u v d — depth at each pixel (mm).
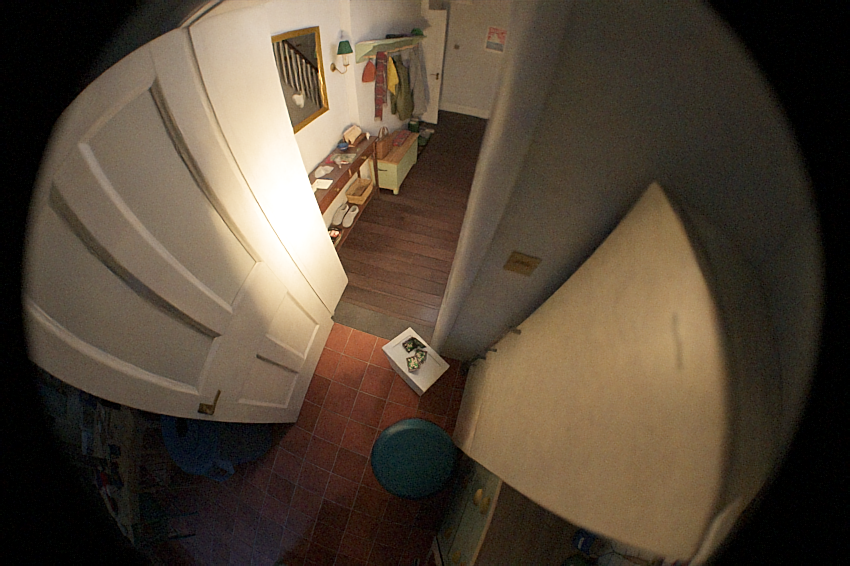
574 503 252
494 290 835
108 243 224
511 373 839
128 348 316
